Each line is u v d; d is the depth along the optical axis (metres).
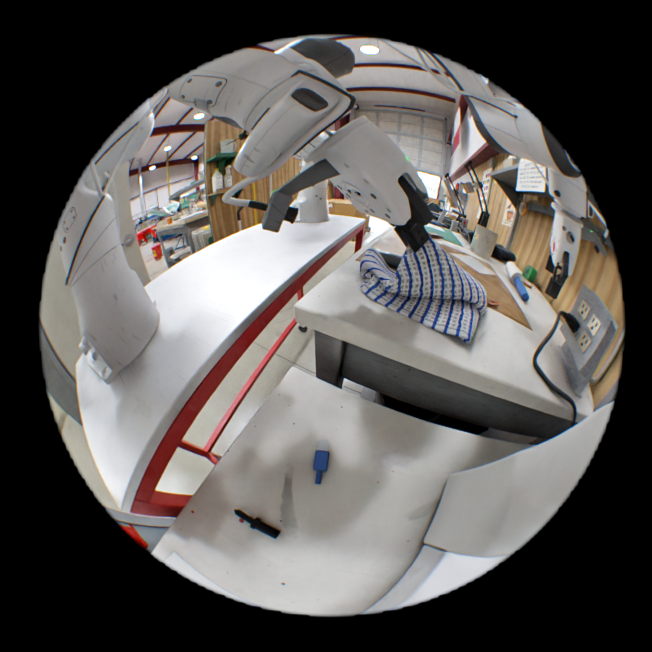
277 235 0.490
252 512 0.111
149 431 0.089
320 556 0.074
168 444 0.107
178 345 0.171
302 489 0.143
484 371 0.149
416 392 0.254
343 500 0.135
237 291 0.257
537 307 0.291
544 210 0.274
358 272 0.287
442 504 0.104
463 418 0.241
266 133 0.053
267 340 1.356
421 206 0.128
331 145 0.091
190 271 0.321
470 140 1.217
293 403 0.224
